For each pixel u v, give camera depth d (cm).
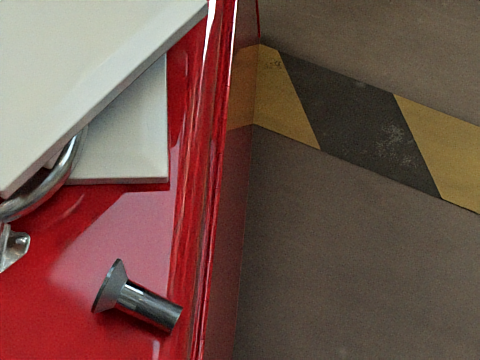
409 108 96.8
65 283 65.6
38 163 64.0
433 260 90.5
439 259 90.4
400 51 99.5
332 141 96.8
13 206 66.6
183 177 67.2
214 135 71.4
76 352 63.6
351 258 92.0
